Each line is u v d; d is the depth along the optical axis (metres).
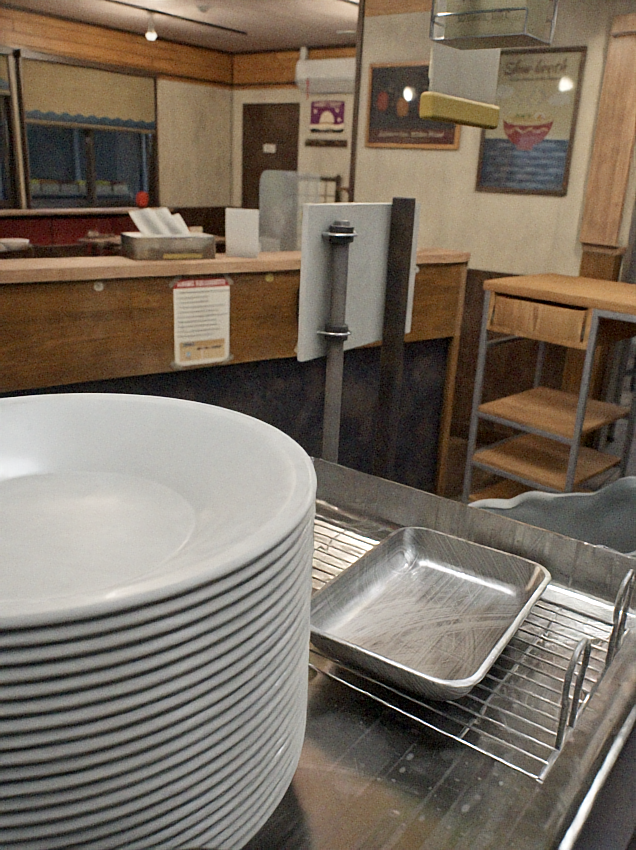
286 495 0.383
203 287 2.222
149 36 5.940
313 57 7.412
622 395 5.111
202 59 7.691
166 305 2.170
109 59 6.837
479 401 3.099
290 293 2.410
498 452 3.212
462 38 1.088
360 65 3.975
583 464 3.118
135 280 2.094
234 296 2.293
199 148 7.930
